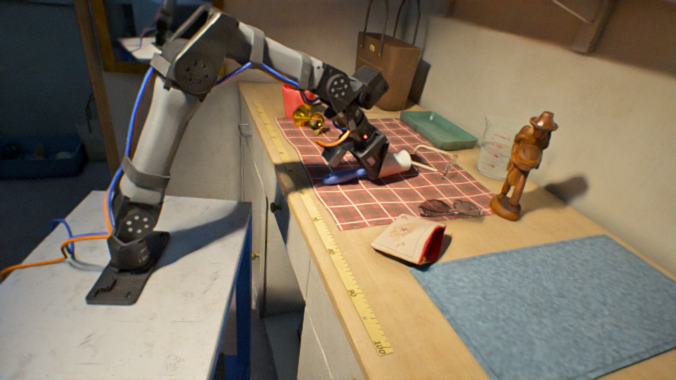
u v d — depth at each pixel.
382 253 0.670
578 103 0.908
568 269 0.697
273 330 1.439
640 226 0.802
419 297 0.588
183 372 0.515
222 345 1.443
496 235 0.771
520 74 1.059
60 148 2.458
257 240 1.396
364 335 0.512
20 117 2.324
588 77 0.881
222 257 0.719
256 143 1.203
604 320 0.595
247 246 0.919
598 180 0.878
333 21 1.475
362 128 0.766
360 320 0.533
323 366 0.687
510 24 1.078
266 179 1.085
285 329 1.450
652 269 0.735
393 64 1.290
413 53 1.291
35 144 2.396
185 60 0.508
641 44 0.773
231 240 0.765
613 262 0.737
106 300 0.587
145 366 0.515
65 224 0.729
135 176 0.566
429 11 1.425
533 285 0.644
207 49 0.517
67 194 2.125
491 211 0.850
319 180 0.865
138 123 1.416
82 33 1.208
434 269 0.645
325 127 1.160
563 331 0.563
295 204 0.767
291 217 0.830
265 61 0.587
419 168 0.997
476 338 0.529
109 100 1.340
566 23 0.921
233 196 1.731
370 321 0.532
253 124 1.230
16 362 0.495
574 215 0.891
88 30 1.210
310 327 0.752
